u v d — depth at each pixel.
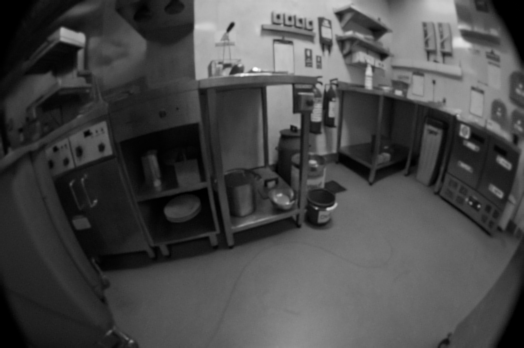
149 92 0.580
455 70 0.936
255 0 1.181
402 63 1.753
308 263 0.941
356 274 0.817
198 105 0.683
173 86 0.611
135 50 1.010
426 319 0.426
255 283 0.850
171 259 0.971
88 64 0.830
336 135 2.061
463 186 0.920
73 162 0.509
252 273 0.908
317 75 1.683
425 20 1.074
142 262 0.915
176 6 0.586
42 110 0.531
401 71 1.887
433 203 1.207
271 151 1.838
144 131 0.633
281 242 1.106
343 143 2.150
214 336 0.587
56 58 0.484
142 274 0.834
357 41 1.383
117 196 0.670
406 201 1.320
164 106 0.631
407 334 0.419
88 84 0.847
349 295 0.716
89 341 0.241
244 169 1.200
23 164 0.133
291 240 1.114
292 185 1.421
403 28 1.511
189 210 1.084
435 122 1.214
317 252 1.004
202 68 1.310
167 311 0.662
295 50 1.505
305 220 1.277
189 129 1.371
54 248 0.233
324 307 0.688
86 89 0.864
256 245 1.094
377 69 1.651
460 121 0.860
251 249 1.066
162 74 1.058
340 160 2.226
